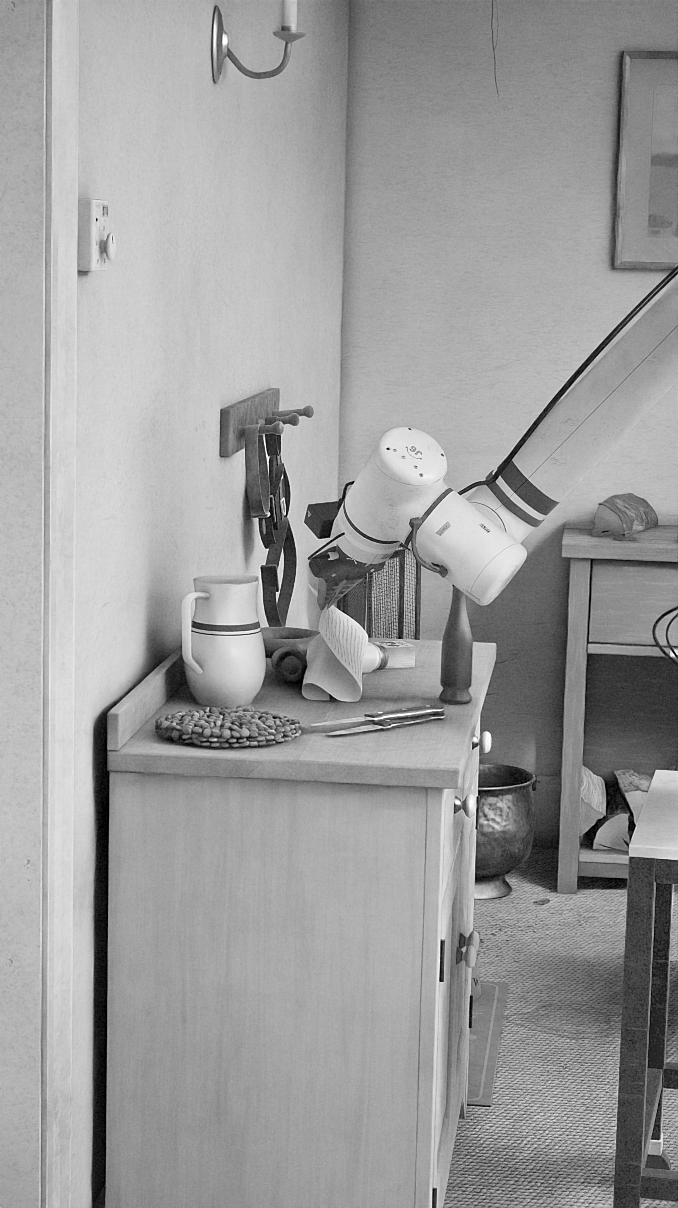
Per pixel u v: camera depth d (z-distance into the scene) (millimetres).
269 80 4232
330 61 5112
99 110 2855
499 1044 4243
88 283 2834
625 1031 3115
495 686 5639
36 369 2626
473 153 5455
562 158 5434
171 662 3306
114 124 2943
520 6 5393
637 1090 3124
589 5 5375
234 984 3002
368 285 5529
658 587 5129
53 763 2710
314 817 2957
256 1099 3023
